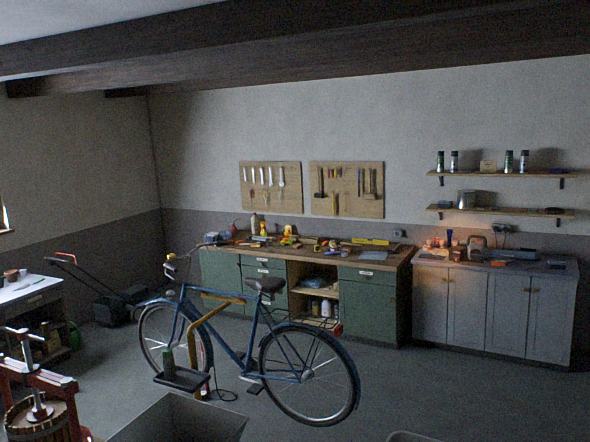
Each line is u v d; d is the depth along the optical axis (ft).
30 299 13.594
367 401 12.015
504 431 10.671
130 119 18.886
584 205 12.904
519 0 4.419
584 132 12.499
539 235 13.620
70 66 7.541
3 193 14.630
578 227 13.102
